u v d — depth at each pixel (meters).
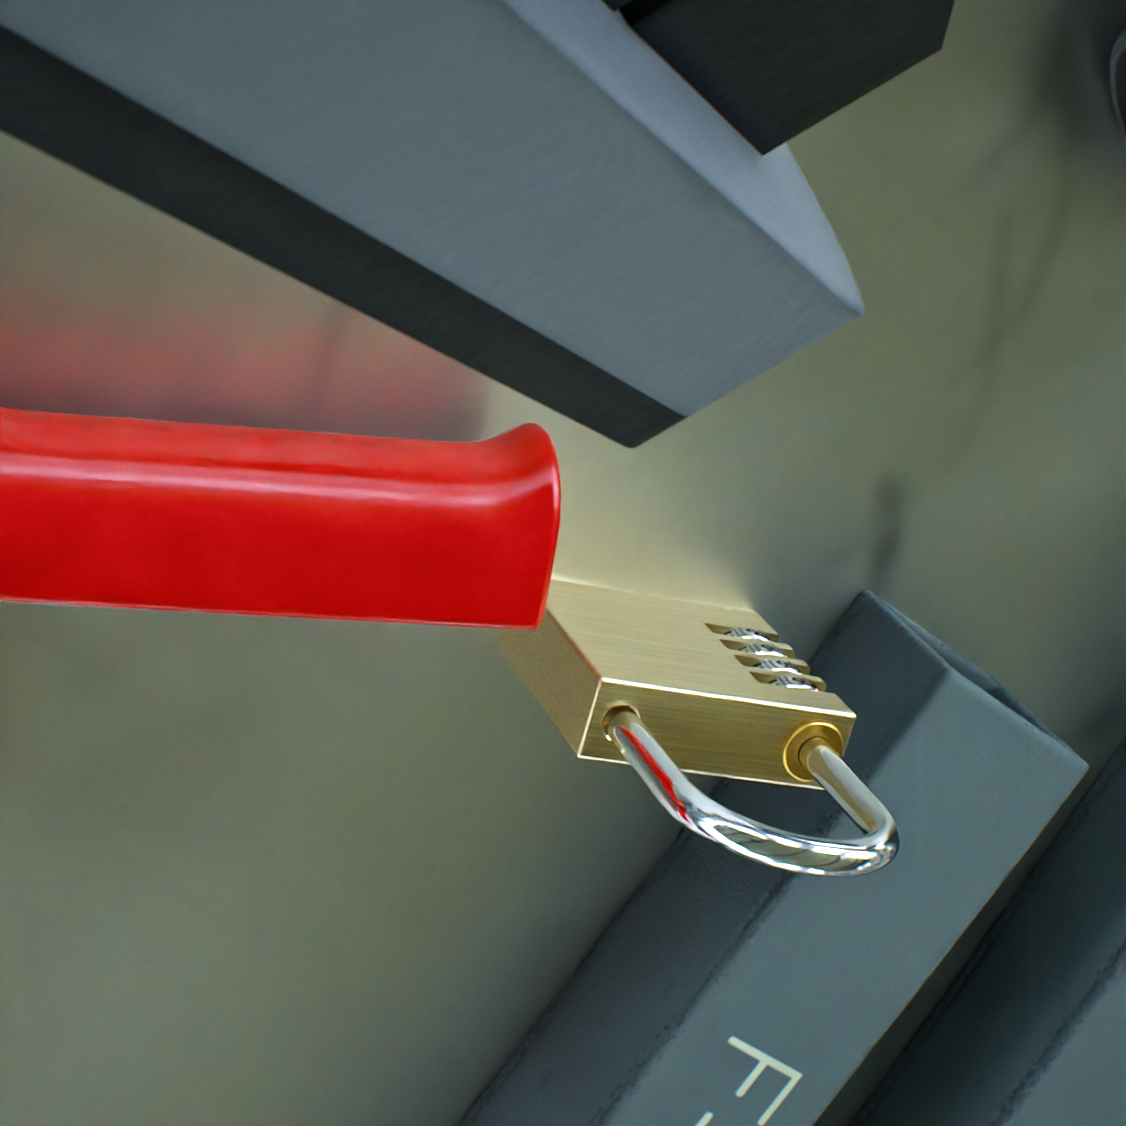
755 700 0.469
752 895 0.502
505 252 0.052
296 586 0.445
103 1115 0.514
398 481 0.449
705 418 0.500
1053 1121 0.538
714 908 0.509
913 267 0.502
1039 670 0.545
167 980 0.508
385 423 0.480
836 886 0.499
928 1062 0.561
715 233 0.057
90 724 0.484
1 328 0.452
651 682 0.462
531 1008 0.536
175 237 0.456
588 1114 0.507
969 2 0.486
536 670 0.484
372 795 0.507
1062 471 0.529
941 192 0.498
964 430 0.519
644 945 0.521
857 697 0.508
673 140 0.052
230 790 0.497
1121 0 0.495
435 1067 0.534
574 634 0.475
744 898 0.504
